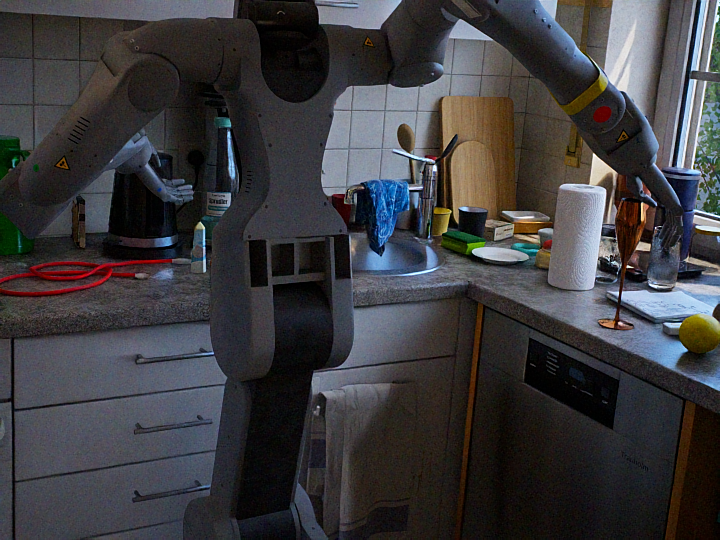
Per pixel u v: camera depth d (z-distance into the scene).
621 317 2.185
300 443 1.854
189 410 2.144
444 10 1.597
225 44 1.599
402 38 1.710
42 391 1.982
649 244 2.922
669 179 2.706
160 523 2.184
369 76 1.763
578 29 2.895
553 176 3.021
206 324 2.114
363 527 2.334
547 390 2.228
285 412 1.804
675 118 2.878
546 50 1.597
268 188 1.673
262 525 1.871
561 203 2.352
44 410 1.993
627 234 2.057
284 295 1.717
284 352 1.697
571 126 2.916
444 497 2.542
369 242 2.736
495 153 3.036
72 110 1.565
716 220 2.790
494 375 2.359
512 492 2.329
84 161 1.563
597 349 2.033
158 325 2.063
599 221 2.349
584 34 2.844
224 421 1.838
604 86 1.650
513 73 3.060
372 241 2.732
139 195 2.341
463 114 2.976
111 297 2.065
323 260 1.747
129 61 1.545
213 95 2.383
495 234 2.814
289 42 1.663
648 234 2.999
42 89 2.423
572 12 2.912
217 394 2.166
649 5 2.837
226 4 2.246
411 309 2.354
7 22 2.352
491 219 2.922
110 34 2.468
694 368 1.895
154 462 2.134
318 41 1.724
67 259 2.322
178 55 1.568
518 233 2.943
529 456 2.269
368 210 2.698
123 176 2.344
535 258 2.575
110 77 1.554
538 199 3.087
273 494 1.872
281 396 1.784
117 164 1.851
